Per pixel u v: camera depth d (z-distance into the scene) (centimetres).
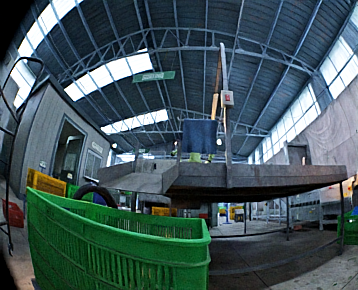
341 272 47.5
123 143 1035.6
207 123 86.3
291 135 546.5
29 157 111.4
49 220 14.9
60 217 15.6
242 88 554.5
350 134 220.1
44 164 101.0
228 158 80.4
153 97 696.7
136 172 80.0
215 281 89.3
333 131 285.2
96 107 600.3
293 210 288.0
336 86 261.1
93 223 16.1
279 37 306.9
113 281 14.4
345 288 30.1
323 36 225.3
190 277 15.8
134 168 79.9
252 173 81.6
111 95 580.4
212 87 593.9
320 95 336.6
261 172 82.0
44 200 15.3
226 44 393.1
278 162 639.6
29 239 10.5
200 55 455.9
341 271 48.6
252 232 299.8
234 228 383.0
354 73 176.2
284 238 200.8
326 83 301.4
